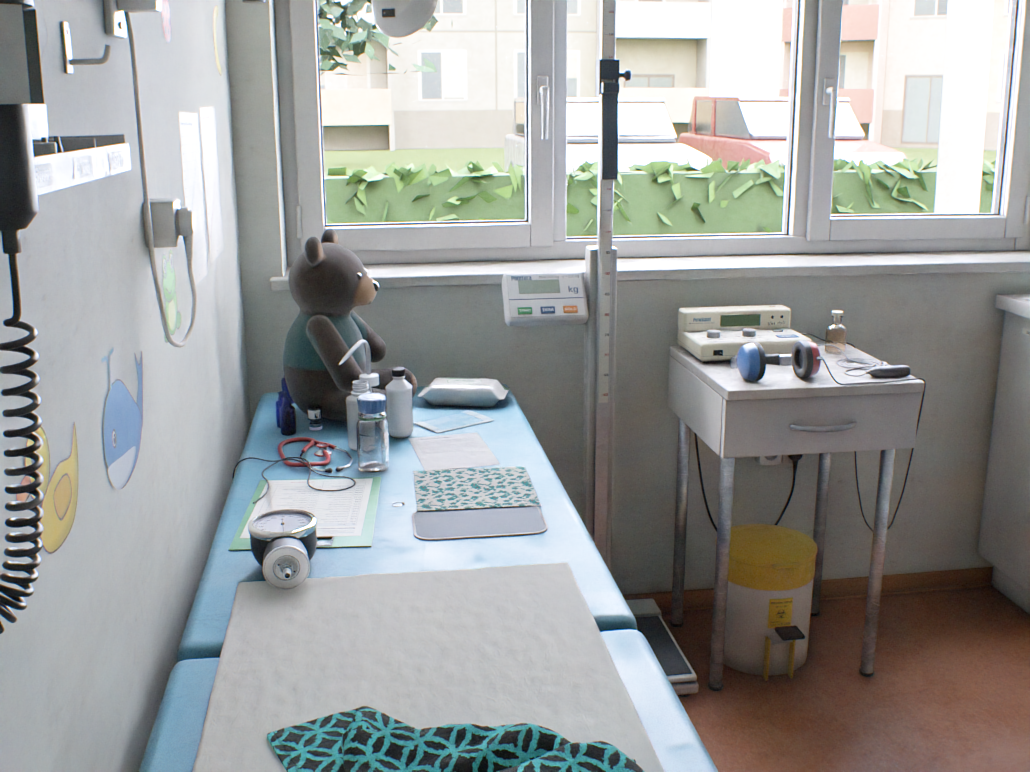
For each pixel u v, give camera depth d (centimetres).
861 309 278.6
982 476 296.3
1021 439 276.8
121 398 125.0
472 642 135.7
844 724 235.5
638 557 287.8
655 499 284.1
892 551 298.3
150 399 142.3
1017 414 278.2
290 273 227.2
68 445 102.2
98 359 115.2
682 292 270.7
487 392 240.7
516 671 128.7
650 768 109.1
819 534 280.7
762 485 287.4
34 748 87.3
